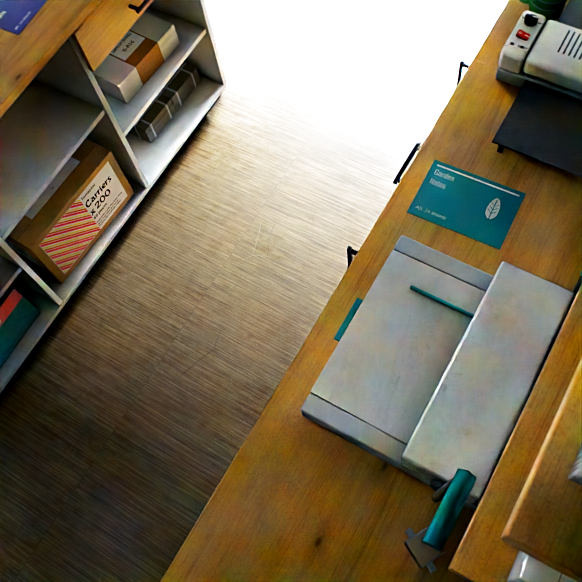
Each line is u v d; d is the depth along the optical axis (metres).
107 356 2.441
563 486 0.442
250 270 2.516
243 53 2.939
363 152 2.669
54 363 2.452
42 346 2.484
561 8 1.652
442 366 1.325
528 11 1.582
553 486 0.443
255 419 2.291
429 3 2.941
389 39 2.884
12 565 2.184
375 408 1.306
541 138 1.505
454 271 1.402
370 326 1.374
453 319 1.361
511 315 1.274
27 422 2.373
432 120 2.695
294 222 2.577
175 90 2.660
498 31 1.693
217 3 3.076
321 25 2.956
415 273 1.409
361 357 1.350
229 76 2.896
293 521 1.280
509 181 1.520
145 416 2.336
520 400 1.210
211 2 3.082
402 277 1.409
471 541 0.751
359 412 1.307
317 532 1.268
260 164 2.699
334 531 1.265
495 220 1.482
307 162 2.679
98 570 2.150
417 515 1.261
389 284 1.406
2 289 2.133
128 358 2.429
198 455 2.263
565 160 1.477
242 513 1.296
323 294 2.446
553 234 1.457
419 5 2.943
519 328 1.263
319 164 2.669
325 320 1.435
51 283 2.460
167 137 2.666
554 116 1.525
